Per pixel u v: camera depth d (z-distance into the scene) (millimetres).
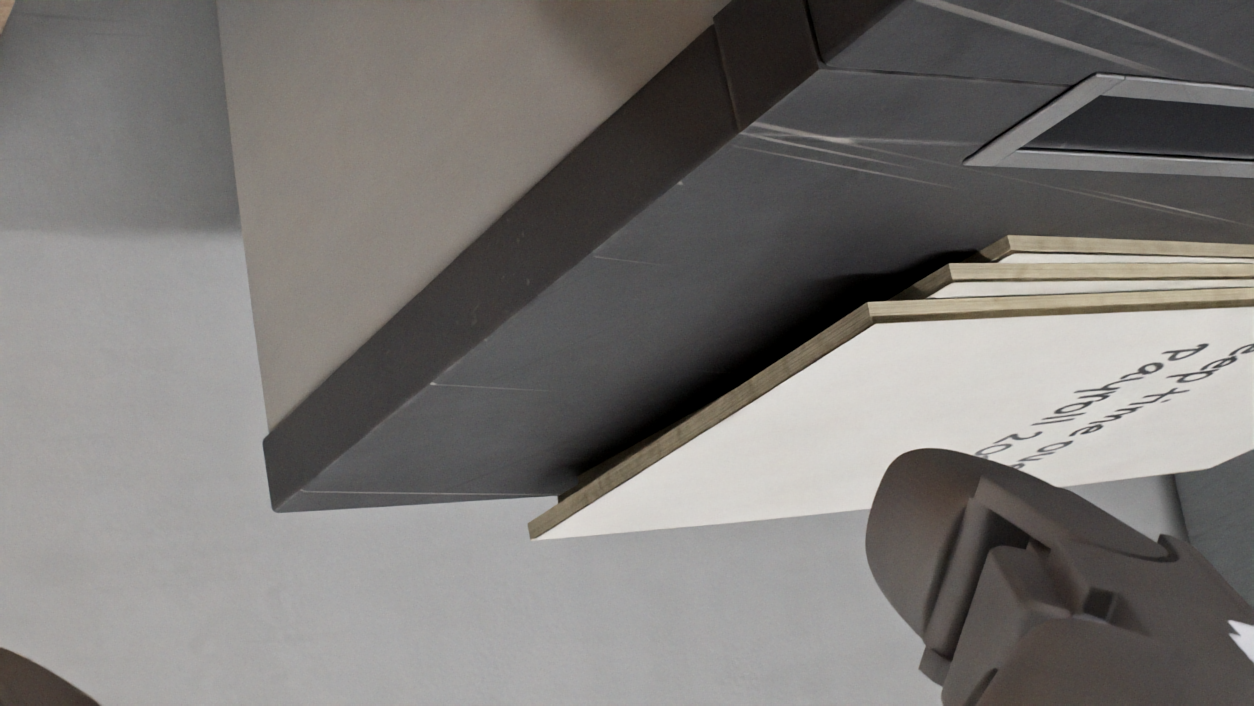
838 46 335
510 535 818
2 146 765
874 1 326
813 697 862
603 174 408
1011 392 544
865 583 898
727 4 365
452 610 793
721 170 379
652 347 492
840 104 358
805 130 367
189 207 798
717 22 369
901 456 258
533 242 436
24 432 729
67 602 714
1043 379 536
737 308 473
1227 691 157
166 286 781
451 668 783
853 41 332
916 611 238
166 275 783
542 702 797
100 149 787
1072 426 610
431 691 775
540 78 438
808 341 472
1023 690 152
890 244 446
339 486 574
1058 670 156
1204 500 978
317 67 561
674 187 385
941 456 251
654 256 422
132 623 724
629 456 582
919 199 419
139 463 749
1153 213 462
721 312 473
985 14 329
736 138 365
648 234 408
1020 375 525
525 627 806
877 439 569
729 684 844
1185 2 339
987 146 393
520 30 447
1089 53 355
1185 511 990
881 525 252
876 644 889
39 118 778
